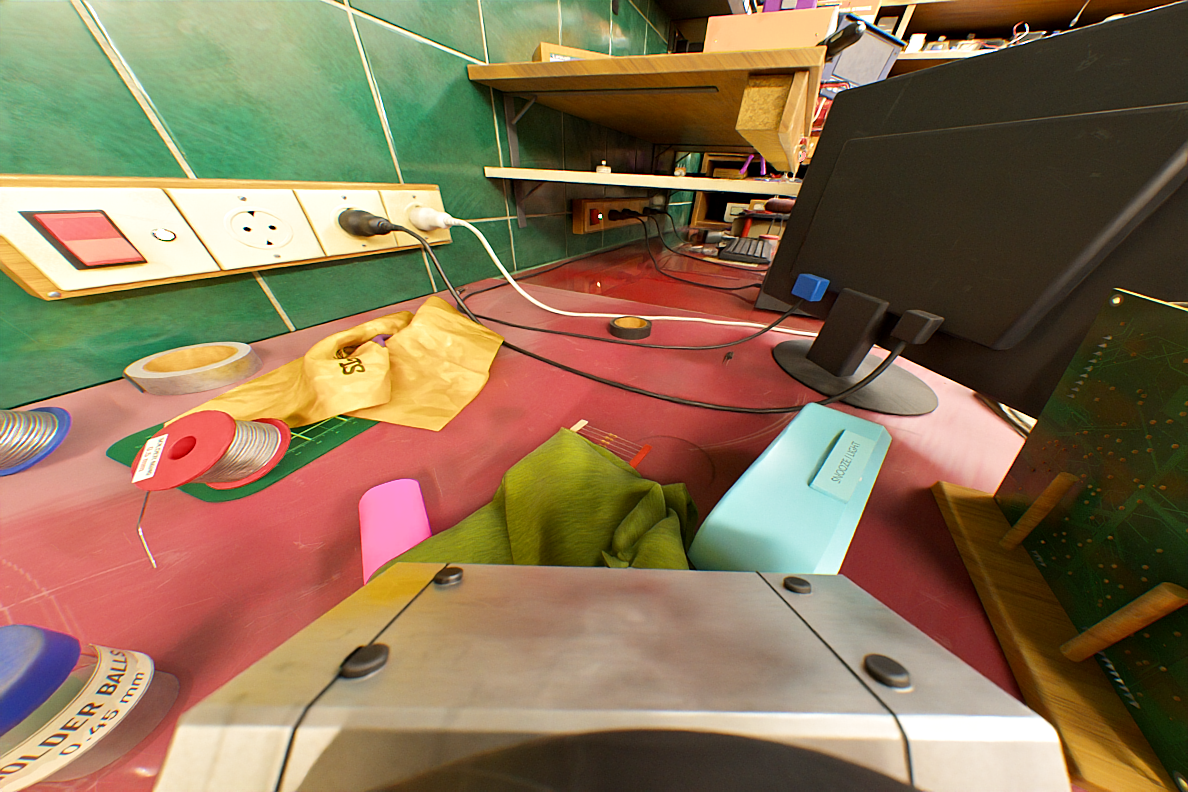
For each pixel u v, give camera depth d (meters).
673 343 0.434
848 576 0.180
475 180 0.561
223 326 0.351
